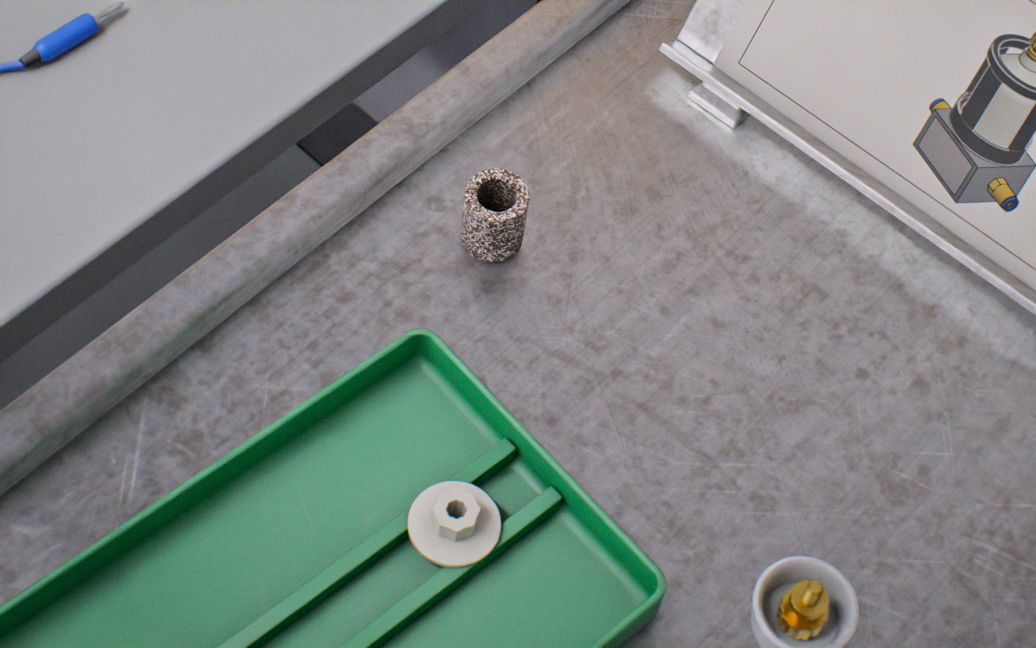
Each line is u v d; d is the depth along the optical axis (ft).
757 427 2.252
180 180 2.662
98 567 2.017
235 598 2.030
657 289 2.363
